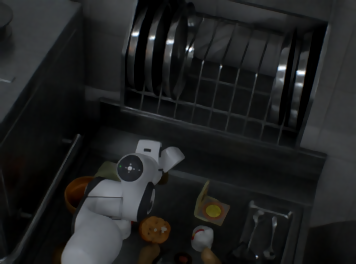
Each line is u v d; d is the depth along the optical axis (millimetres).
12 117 1653
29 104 1741
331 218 2462
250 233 2162
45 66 1792
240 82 2025
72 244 1420
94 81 2294
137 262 2022
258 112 1941
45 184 2053
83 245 1412
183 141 2351
